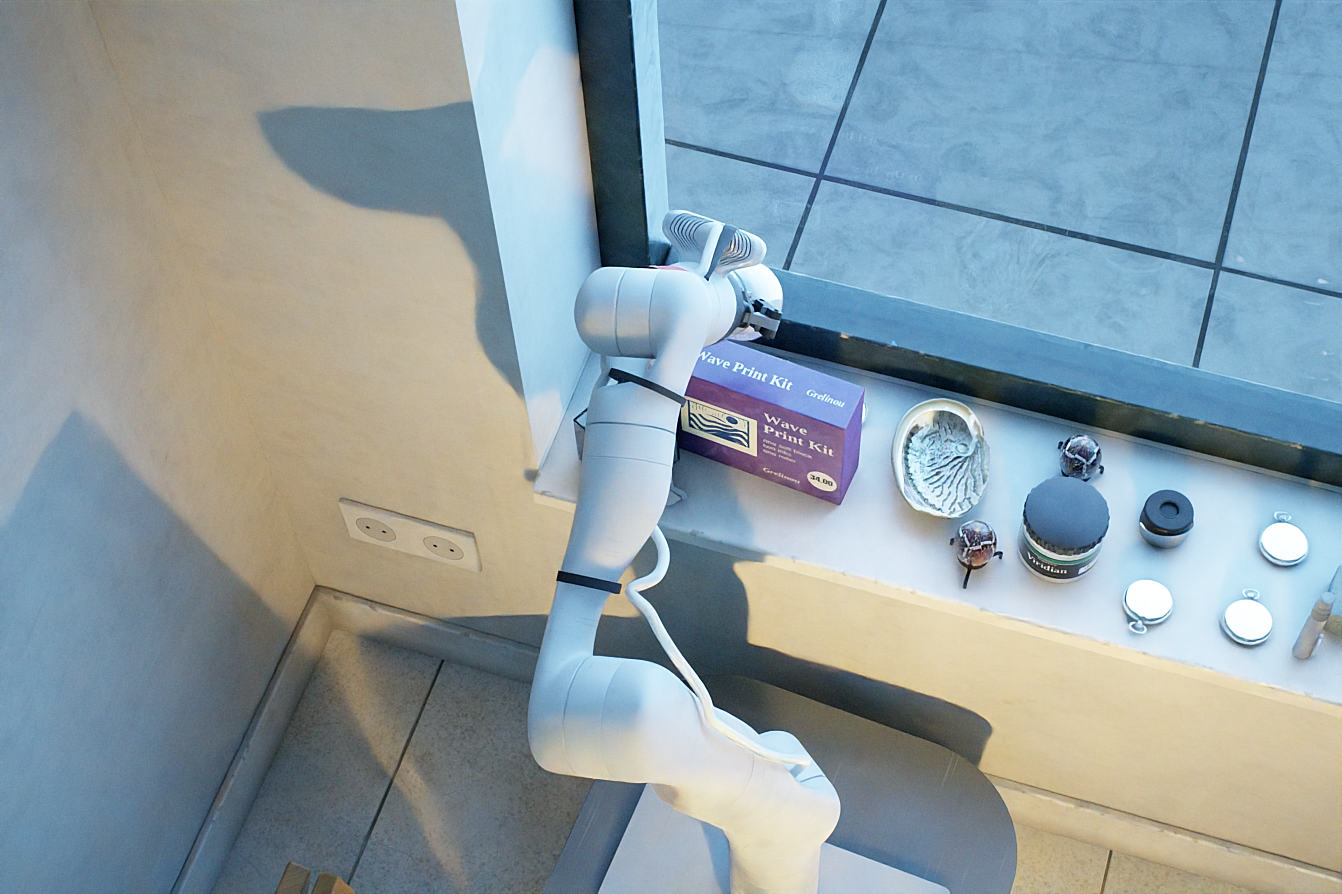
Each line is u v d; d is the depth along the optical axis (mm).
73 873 2125
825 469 2078
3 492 1790
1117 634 2039
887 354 2177
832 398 2020
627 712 1483
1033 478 2139
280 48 1693
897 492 2134
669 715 1507
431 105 1693
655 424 1540
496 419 2102
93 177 1806
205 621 2296
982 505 2123
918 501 2098
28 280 1742
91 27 1739
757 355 2050
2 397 1749
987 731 2352
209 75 1757
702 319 1556
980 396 2188
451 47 1622
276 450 2324
